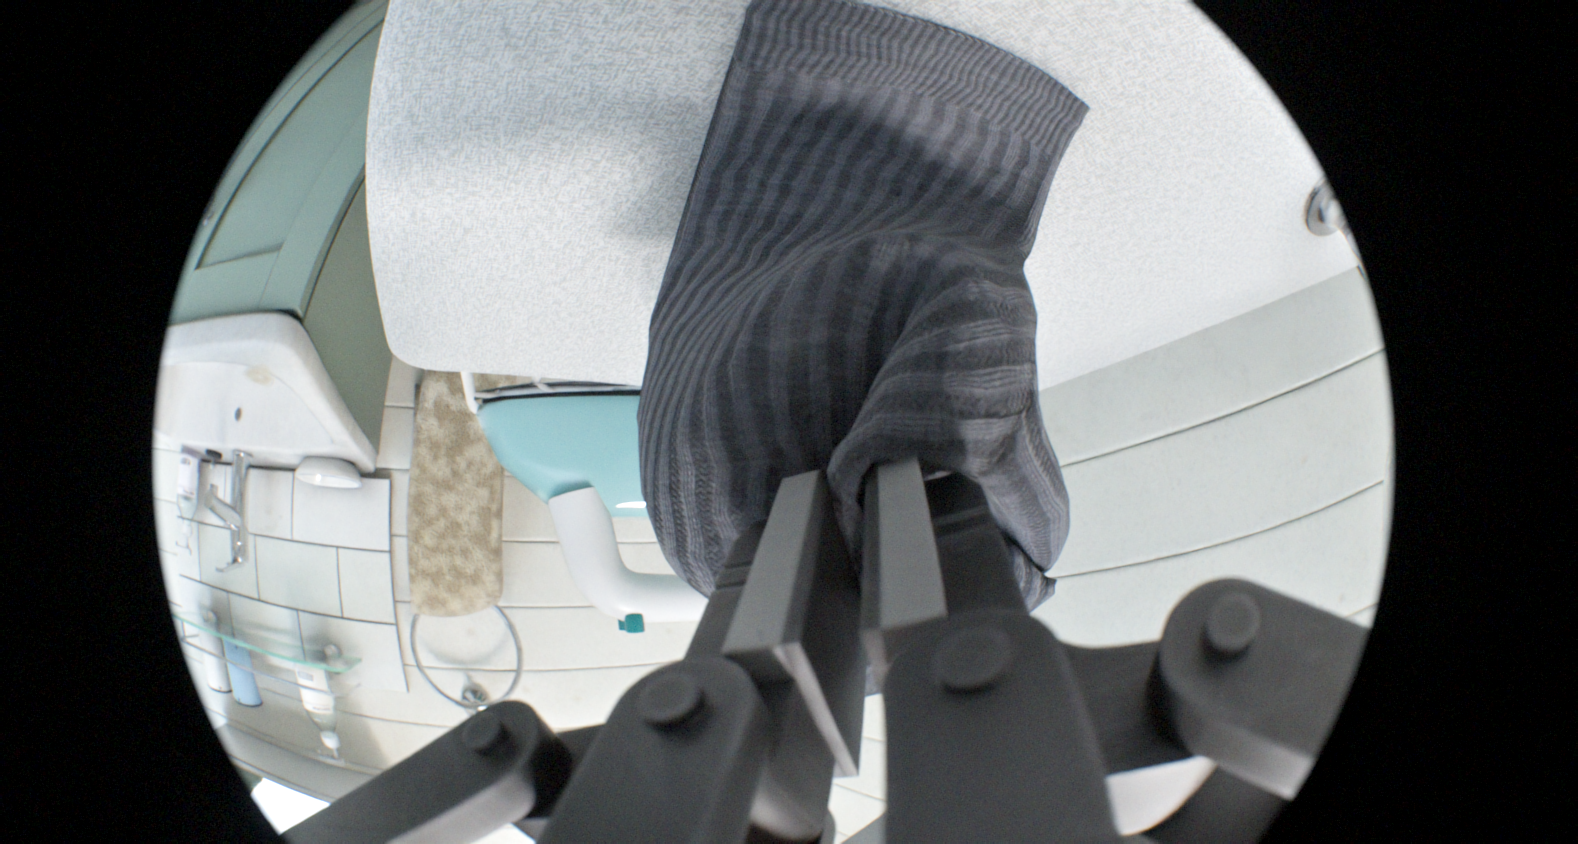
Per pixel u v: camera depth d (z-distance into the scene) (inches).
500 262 5.14
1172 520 10.91
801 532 2.15
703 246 4.46
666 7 2.21
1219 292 5.81
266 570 13.61
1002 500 2.60
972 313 2.37
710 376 3.00
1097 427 13.54
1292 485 6.70
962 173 3.74
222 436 10.16
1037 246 5.67
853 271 2.63
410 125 2.44
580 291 6.23
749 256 4.23
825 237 3.98
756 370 2.81
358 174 8.19
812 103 3.28
